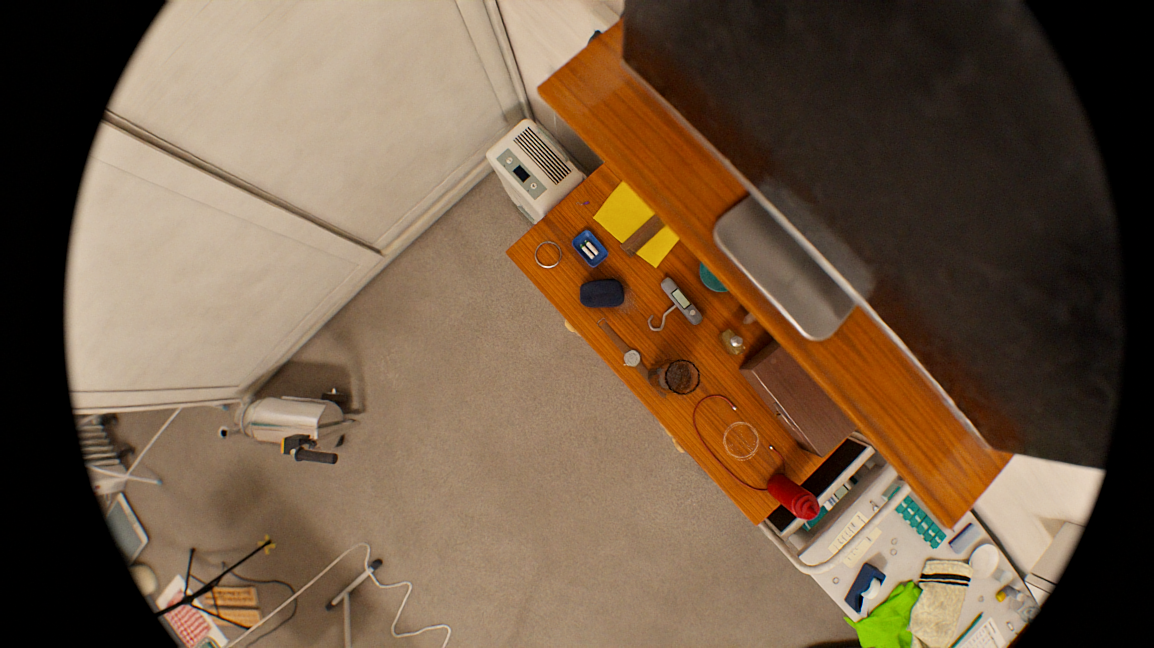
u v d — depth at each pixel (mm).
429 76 1355
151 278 1082
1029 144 250
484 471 1907
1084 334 302
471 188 2026
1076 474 642
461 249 2003
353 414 1949
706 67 477
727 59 439
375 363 1968
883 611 1068
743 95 463
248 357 1726
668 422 1059
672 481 1876
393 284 1999
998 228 318
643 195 662
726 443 1050
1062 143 227
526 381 1937
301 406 1667
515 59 1530
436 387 1948
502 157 1534
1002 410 467
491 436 1920
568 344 1946
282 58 956
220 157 1026
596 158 1649
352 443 1937
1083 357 316
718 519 1854
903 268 454
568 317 1091
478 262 1995
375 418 1944
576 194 1120
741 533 1845
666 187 661
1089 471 601
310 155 1251
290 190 1294
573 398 1923
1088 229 246
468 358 1955
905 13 259
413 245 2013
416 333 1974
